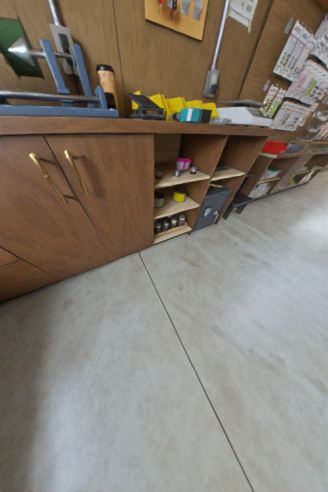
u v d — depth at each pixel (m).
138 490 0.367
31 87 0.469
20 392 0.501
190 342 0.648
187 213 1.157
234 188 1.069
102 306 0.758
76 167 0.399
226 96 0.839
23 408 0.472
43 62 0.442
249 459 0.411
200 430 0.454
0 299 0.641
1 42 0.297
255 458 0.412
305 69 0.862
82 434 0.438
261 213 1.641
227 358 0.606
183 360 0.597
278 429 0.456
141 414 0.477
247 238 1.263
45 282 0.717
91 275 0.905
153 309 0.757
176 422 0.466
